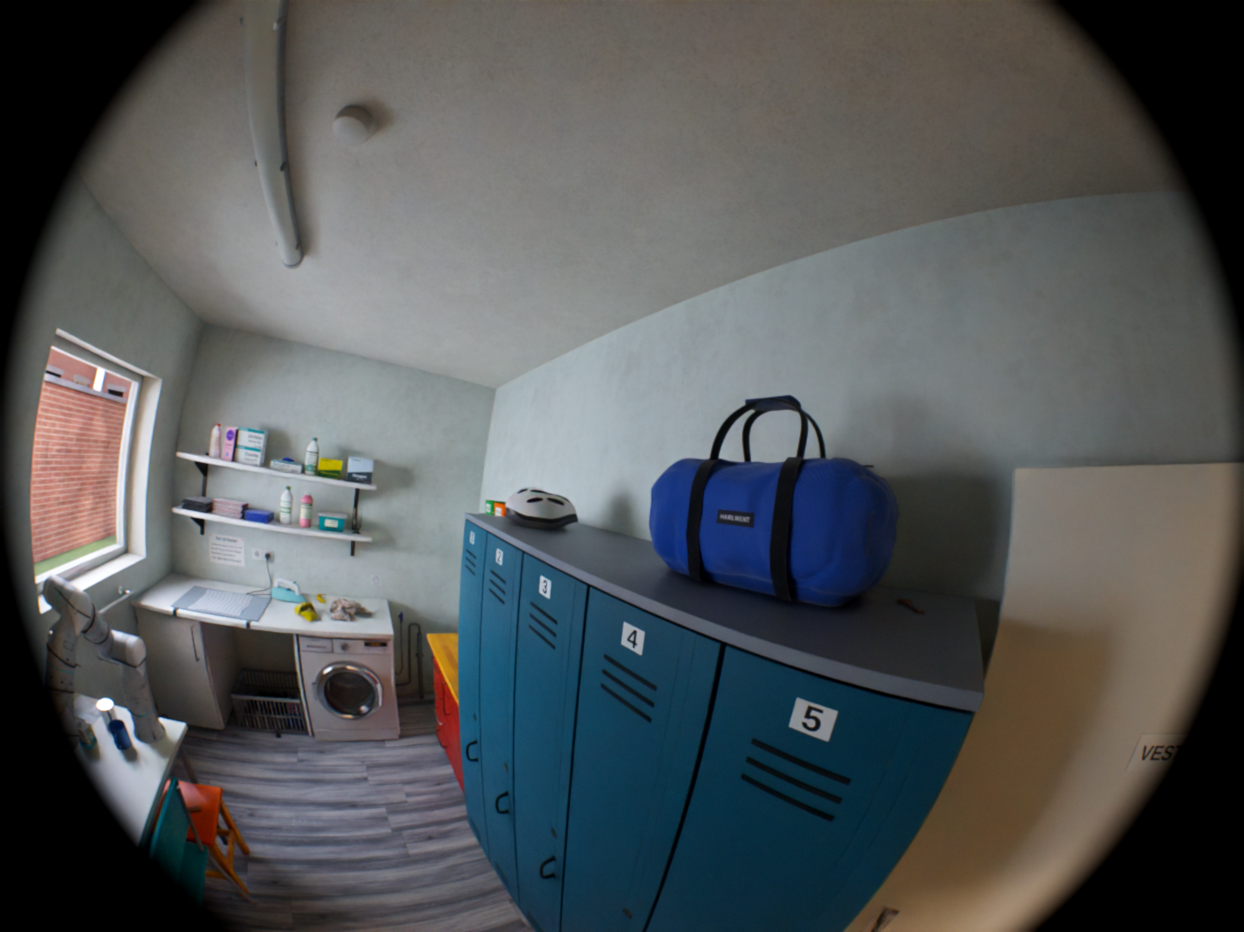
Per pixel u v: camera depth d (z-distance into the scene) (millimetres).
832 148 519
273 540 1756
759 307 1031
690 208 811
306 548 1918
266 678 1464
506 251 1063
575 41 367
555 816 602
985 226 493
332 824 820
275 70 228
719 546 583
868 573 432
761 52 349
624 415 1478
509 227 937
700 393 1176
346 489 2142
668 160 657
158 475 1057
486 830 951
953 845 228
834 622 417
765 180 665
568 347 1904
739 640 386
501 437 2609
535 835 659
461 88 448
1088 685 181
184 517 1288
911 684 228
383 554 2295
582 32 348
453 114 513
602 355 1686
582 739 575
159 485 1071
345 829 832
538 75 440
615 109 526
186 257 700
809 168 593
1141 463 226
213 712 903
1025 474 359
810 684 307
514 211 865
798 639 360
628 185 752
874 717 245
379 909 480
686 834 353
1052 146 221
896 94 335
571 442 1777
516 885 718
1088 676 187
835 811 231
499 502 2213
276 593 1599
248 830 474
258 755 959
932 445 615
